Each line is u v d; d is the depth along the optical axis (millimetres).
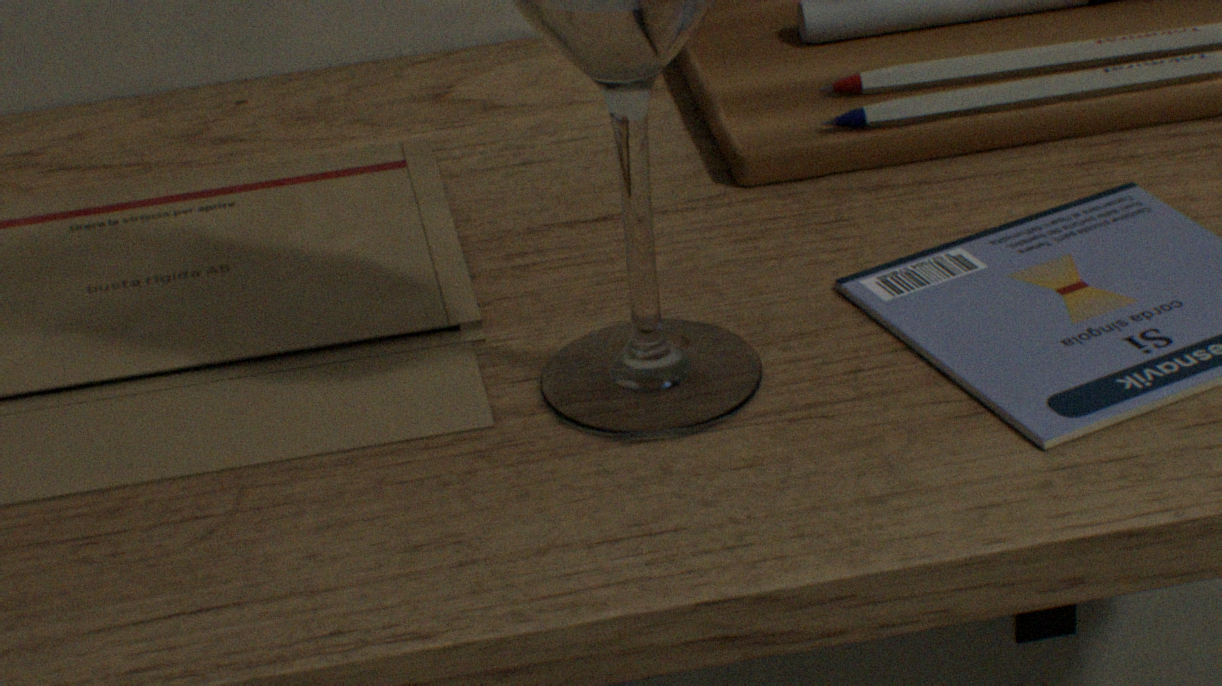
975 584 673
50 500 719
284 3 923
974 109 859
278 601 673
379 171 858
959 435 713
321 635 660
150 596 679
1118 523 674
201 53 926
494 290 796
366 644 655
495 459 720
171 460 730
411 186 848
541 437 727
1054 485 691
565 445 723
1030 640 1105
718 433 722
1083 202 808
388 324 777
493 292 795
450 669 657
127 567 690
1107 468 695
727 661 670
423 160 862
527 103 899
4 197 870
